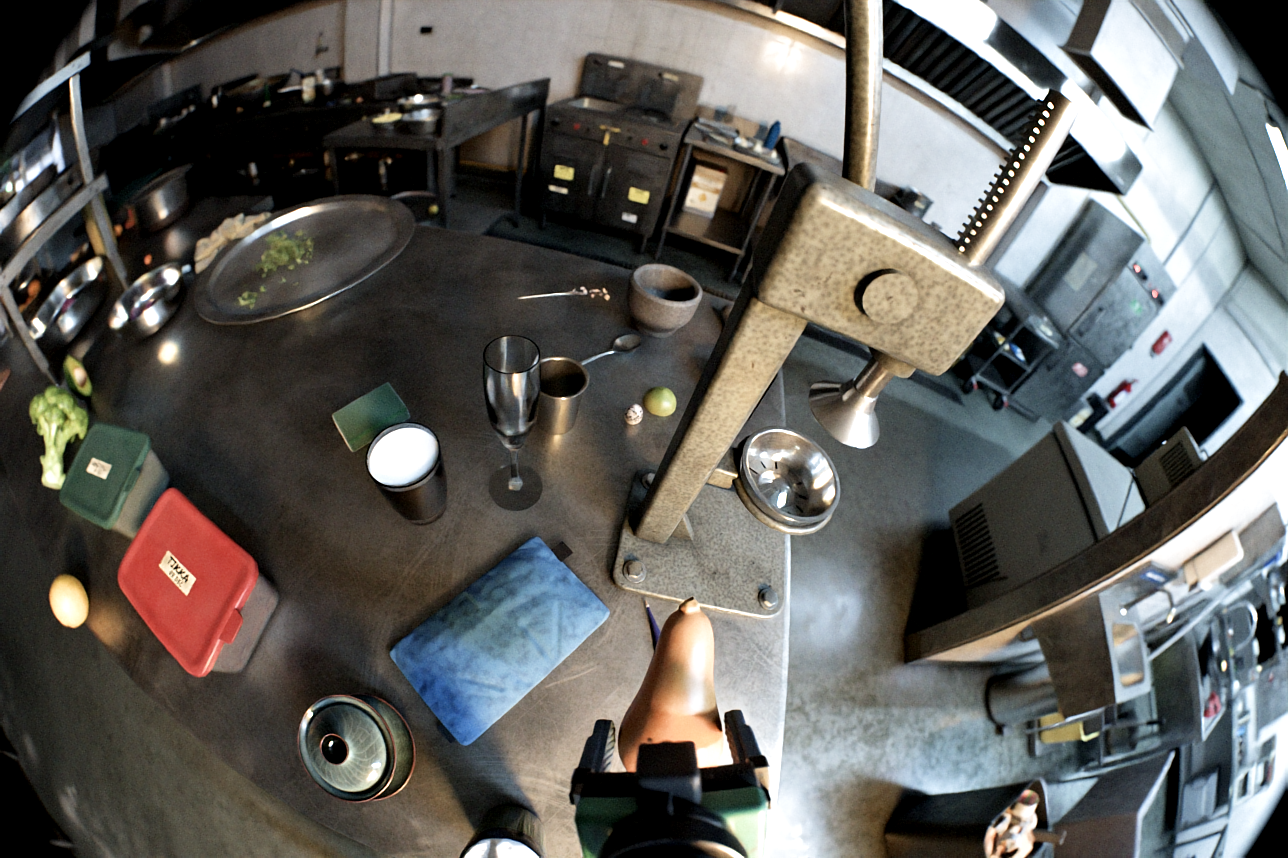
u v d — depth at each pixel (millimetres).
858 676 1357
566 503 517
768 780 160
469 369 601
